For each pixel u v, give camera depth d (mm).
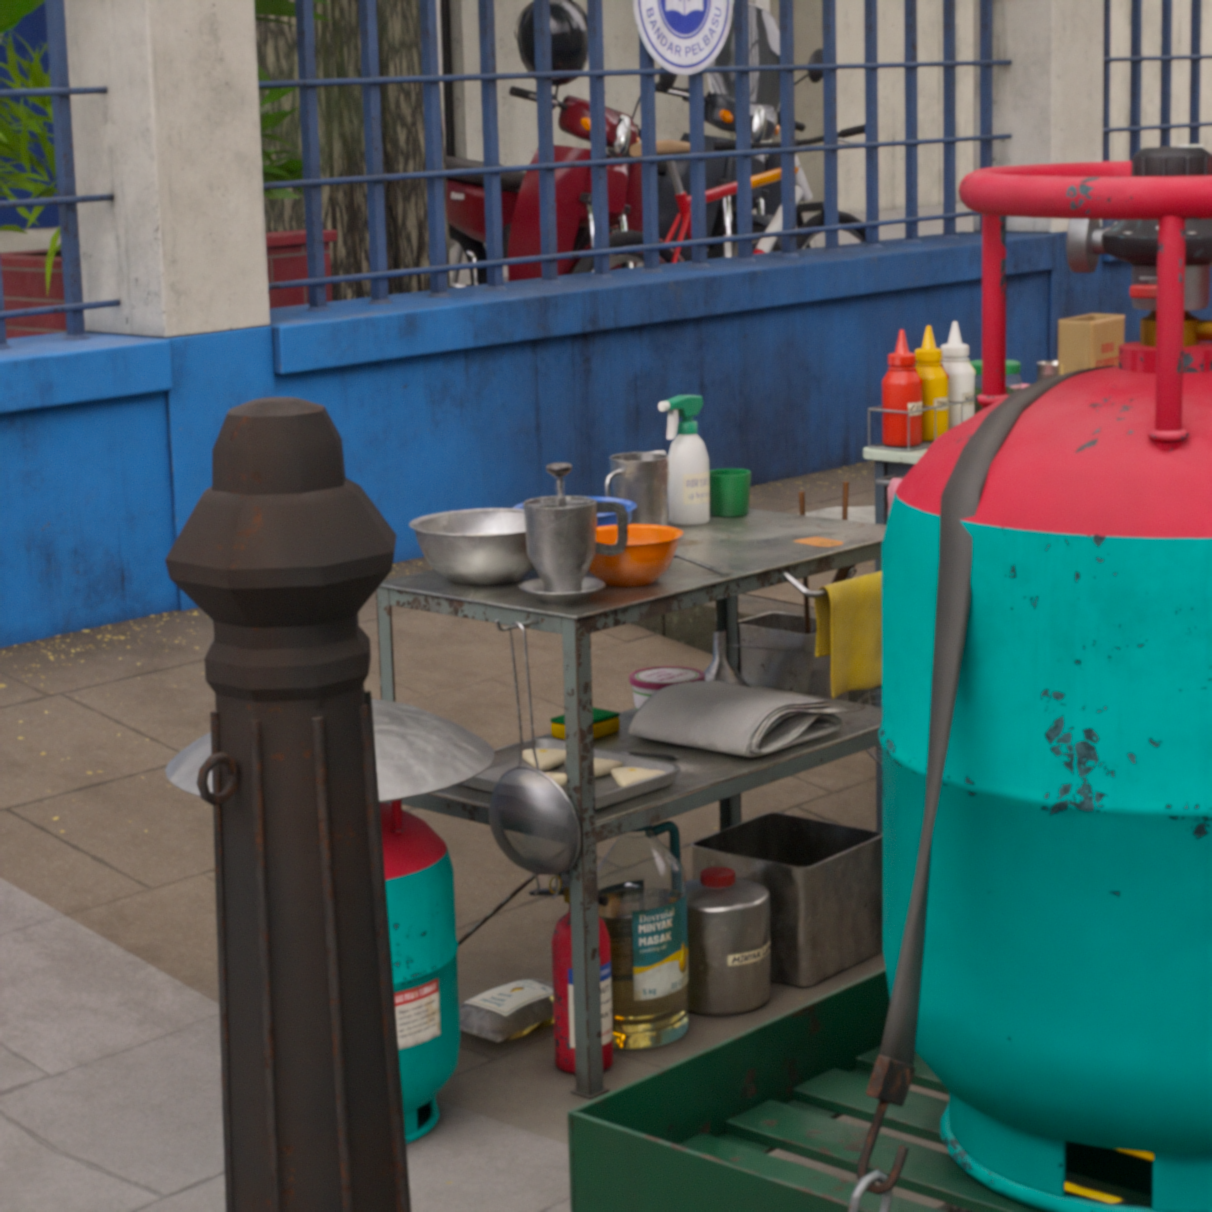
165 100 5546
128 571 5637
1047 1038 1383
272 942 2195
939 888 1421
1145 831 1338
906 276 7571
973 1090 1442
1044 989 1378
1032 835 1366
